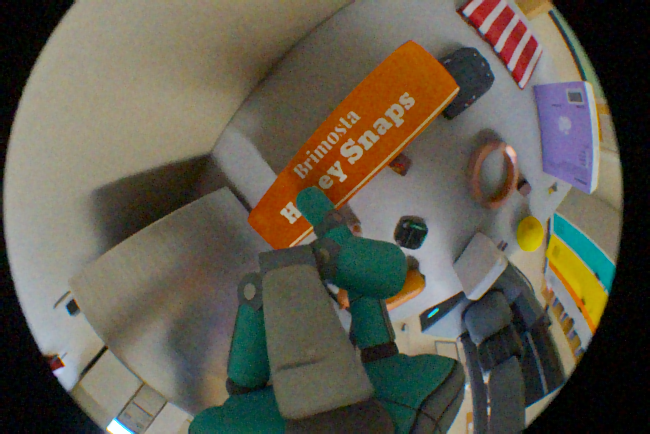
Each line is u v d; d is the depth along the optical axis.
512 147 0.141
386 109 0.101
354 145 0.116
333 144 0.119
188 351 0.100
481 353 0.183
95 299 0.053
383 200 0.232
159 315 0.101
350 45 0.167
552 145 0.083
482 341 0.225
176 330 0.105
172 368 0.075
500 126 0.140
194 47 0.093
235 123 0.248
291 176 0.136
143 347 0.068
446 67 0.126
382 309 0.072
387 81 0.093
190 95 0.142
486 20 0.070
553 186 0.113
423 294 0.270
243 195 0.292
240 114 0.240
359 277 0.051
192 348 0.105
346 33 0.161
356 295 0.081
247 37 0.125
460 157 0.180
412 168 0.206
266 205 0.152
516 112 0.118
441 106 0.088
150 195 0.213
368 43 0.160
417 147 0.195
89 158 0.069
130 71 0.060
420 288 0.217
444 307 0.374
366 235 0.258
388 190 0.226
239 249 0.227
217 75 0.148
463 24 0.098
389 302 0.236
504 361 0.110
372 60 0.169
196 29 0.077
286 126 0.231
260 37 0.136
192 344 0.108
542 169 0.121
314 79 0.197
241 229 0.250
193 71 0.117
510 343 0.128
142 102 0.094
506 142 0.143
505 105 0.124
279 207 0.149
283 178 0.139
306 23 0.152
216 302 0.158
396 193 0.224
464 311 0.329
